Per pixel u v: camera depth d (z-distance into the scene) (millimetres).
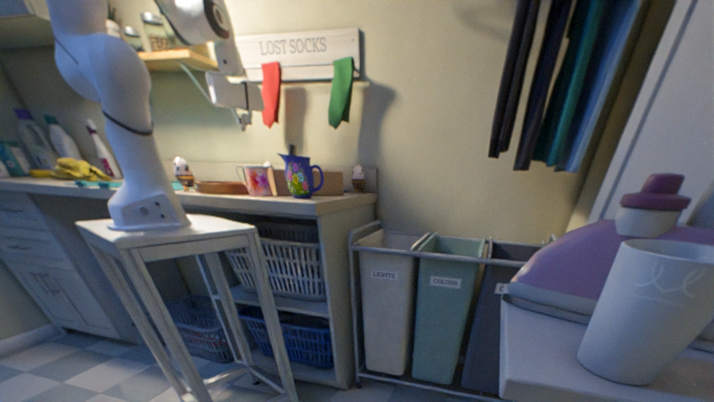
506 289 329
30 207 1381
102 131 1643
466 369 1397
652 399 172
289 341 1664
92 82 682
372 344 1454
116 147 761
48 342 1952
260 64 1243
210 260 1202
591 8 681
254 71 1263
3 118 1630
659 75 428
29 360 1773
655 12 836
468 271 1108
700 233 205
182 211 904
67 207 1476
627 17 678
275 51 1202
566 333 241
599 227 233
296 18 1136
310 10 1112
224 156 1529
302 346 1675
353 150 1344
